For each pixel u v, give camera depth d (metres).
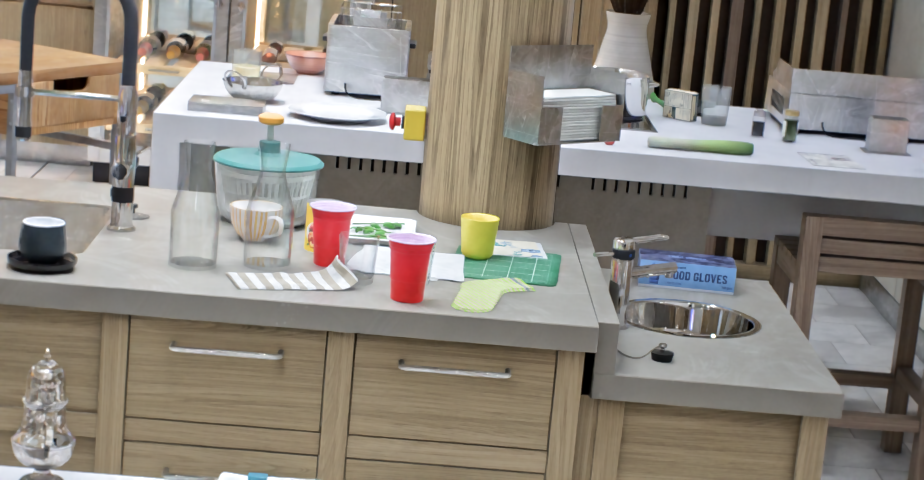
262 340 3.790
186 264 3.965
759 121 6.135
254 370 3.803
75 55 6.089
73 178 9.258
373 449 3.840
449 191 4.561
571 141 4.441
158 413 3.818
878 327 7.811
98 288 3.743
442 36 4.538
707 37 8.276
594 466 3.890
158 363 3.798
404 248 3.784
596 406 3.868
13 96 5.675
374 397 3.816
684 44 8.275
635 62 7.906
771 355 4.074
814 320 7.830
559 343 3.775
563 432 3.833
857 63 8.268
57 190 4.546
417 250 3.786
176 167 5.632
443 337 3.770
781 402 3.846
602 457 3.887
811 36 8.305
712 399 3.843
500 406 3.823
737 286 4.658
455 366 3.805
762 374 3.927
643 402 3.843
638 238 4.183
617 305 4.161
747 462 3.907
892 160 5.911
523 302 3.905
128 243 4.098
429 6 9.736
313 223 4.049
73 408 3.827
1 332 3.794
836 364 7.209
